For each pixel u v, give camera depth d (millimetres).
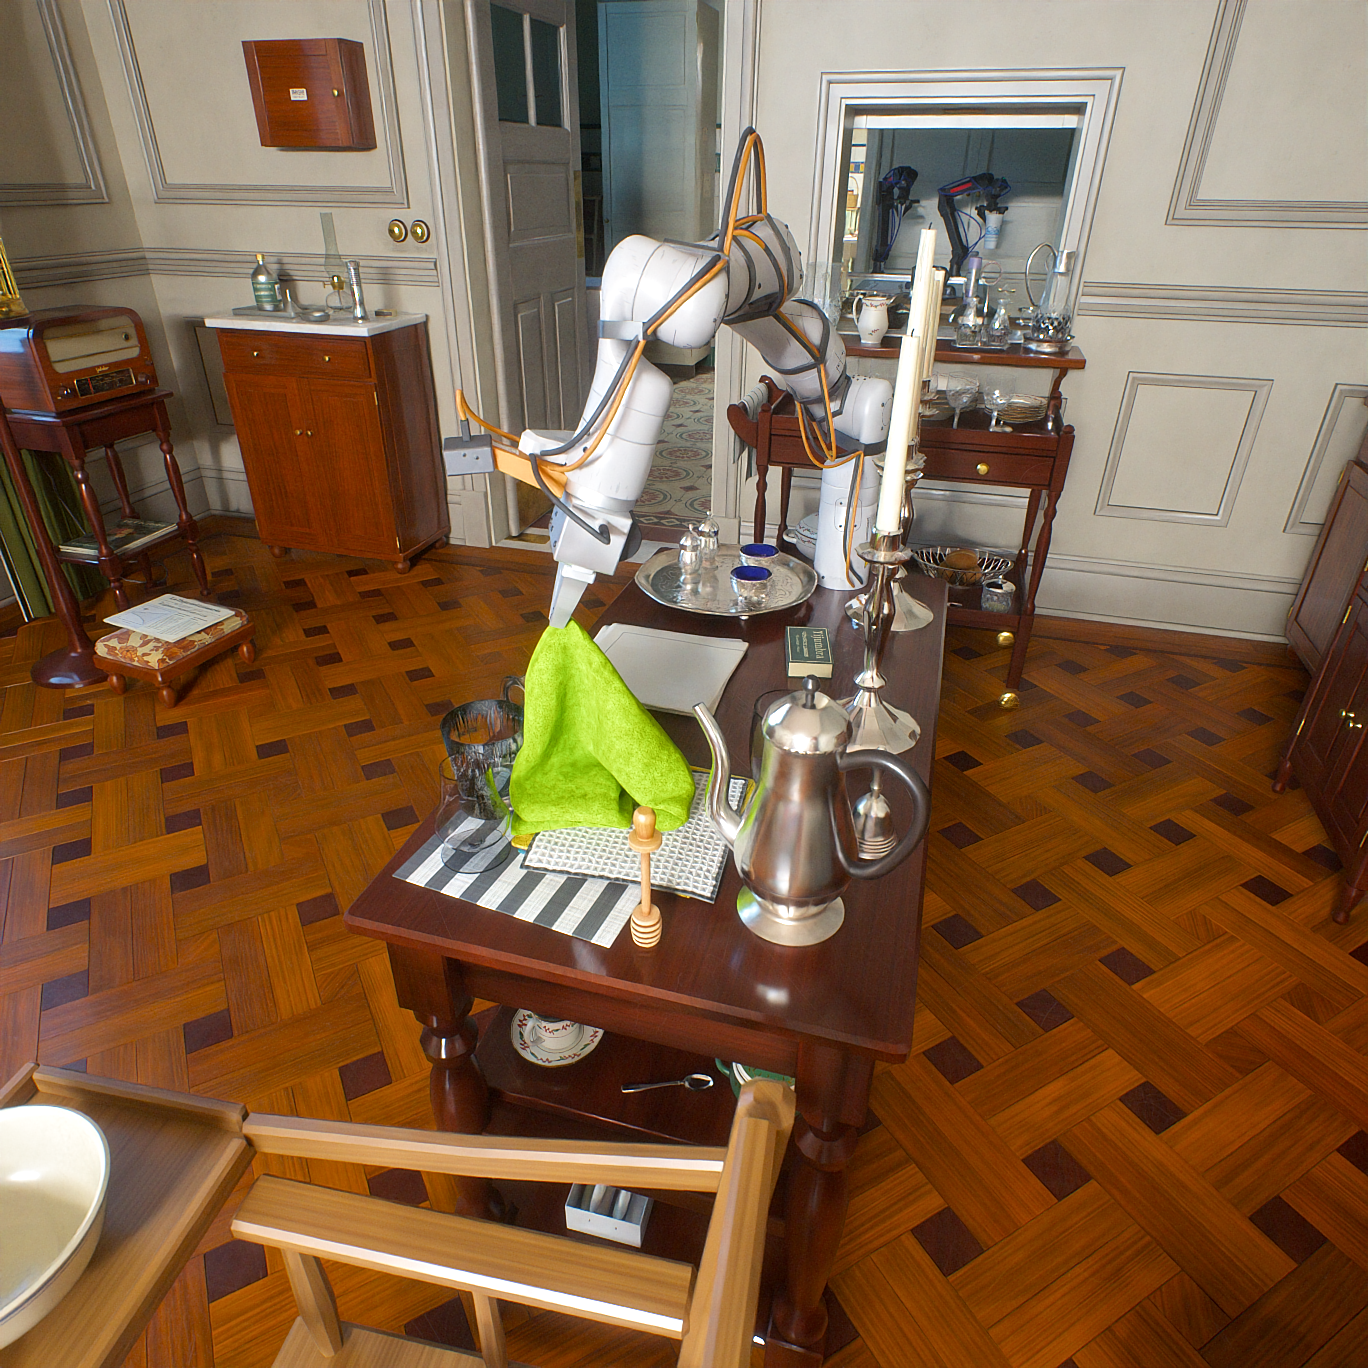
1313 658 2695
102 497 3555
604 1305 563
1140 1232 1341
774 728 727
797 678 1235
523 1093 1049
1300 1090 1551
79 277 3318
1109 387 2850
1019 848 2102
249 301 3549
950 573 2739
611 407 771
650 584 1471
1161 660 2923
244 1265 1290
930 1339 1215
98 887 1962
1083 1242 1327
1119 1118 1502
